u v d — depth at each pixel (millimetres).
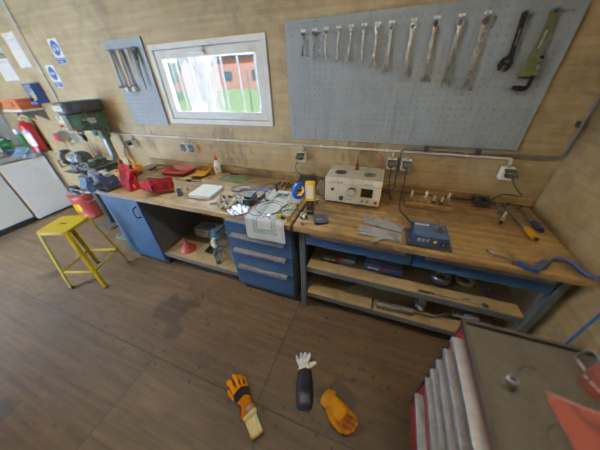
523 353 683
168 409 1353
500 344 708
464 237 1247
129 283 2206
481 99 1289
